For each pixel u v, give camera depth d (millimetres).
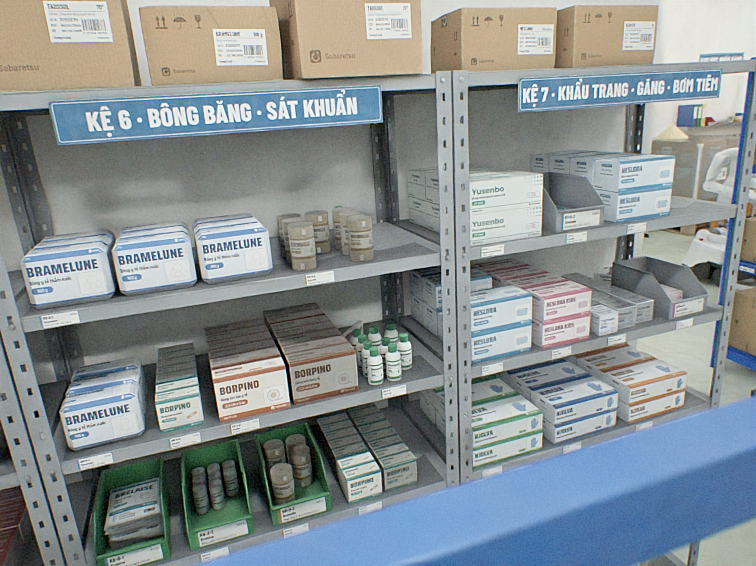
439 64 1372
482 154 1795
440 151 1246
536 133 1843
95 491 1606
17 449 1105
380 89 1159
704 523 231
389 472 1465
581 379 1751
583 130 1902
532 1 1715
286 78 1209
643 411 1729
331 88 1125
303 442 1553
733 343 3674
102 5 969
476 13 1249
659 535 222
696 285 1721
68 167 1406
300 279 1217
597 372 1815
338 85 1135
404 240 1467
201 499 1423
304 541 193
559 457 230
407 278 1821
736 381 3552
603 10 1326
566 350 1535
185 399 1224
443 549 186
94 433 1174
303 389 1308
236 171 1548
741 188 1595
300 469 1494
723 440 234
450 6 1632
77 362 1526
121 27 988
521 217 1390
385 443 1561
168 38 1031
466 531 193
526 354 1498
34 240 1394
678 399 1773
